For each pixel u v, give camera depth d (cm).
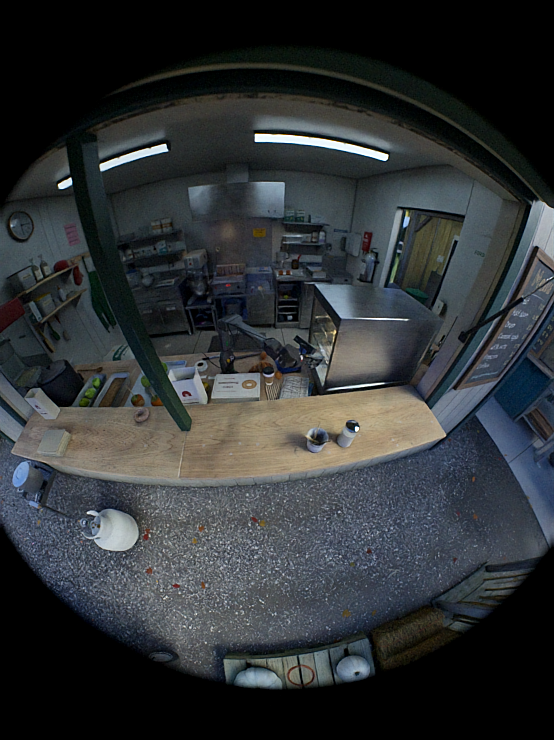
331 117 23.1
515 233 33.2
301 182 229.9
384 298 91.2
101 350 218.4
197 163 158.5
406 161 115.6
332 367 88.7
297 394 107.0
